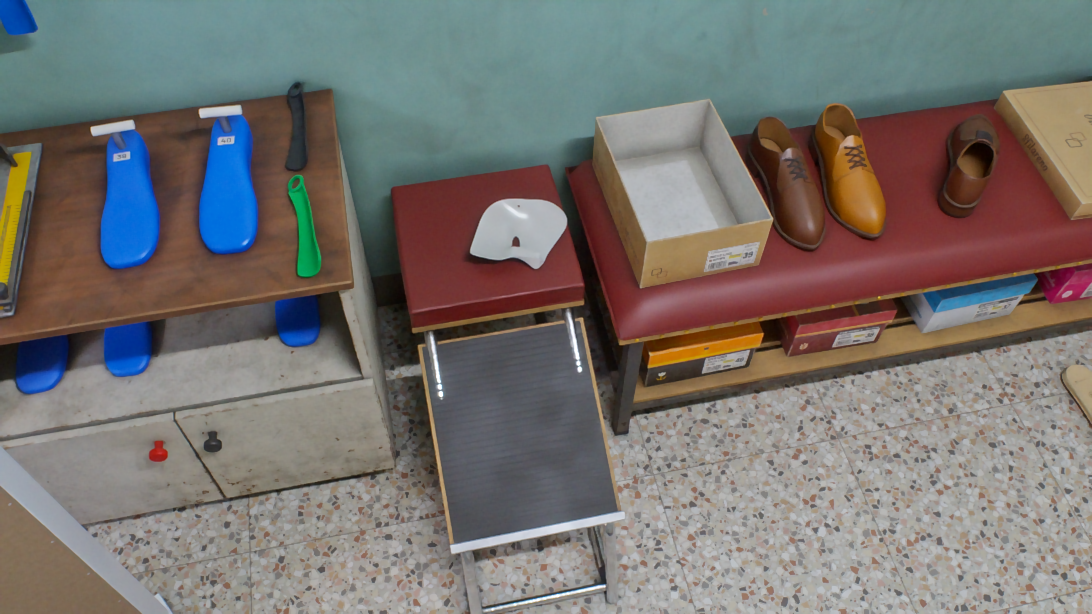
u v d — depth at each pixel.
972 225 1.634
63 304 1.273
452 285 1.576
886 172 1.710
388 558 1.717
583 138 1.776
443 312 1.560
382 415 1.615
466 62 1.570
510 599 1.673
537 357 1.610
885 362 1.879
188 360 1.541
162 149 1.458
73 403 1.488
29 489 1.119
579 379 1.607
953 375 1.972
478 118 1.678
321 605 1.662
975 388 1.952
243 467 1.647
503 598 1.674
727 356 1.783
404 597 1.673
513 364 1.602
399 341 2.010
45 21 1.343
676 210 1.640
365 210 1.809
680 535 1.750
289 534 1.742
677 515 1.774
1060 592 1.688
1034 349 2.014
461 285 1.576
